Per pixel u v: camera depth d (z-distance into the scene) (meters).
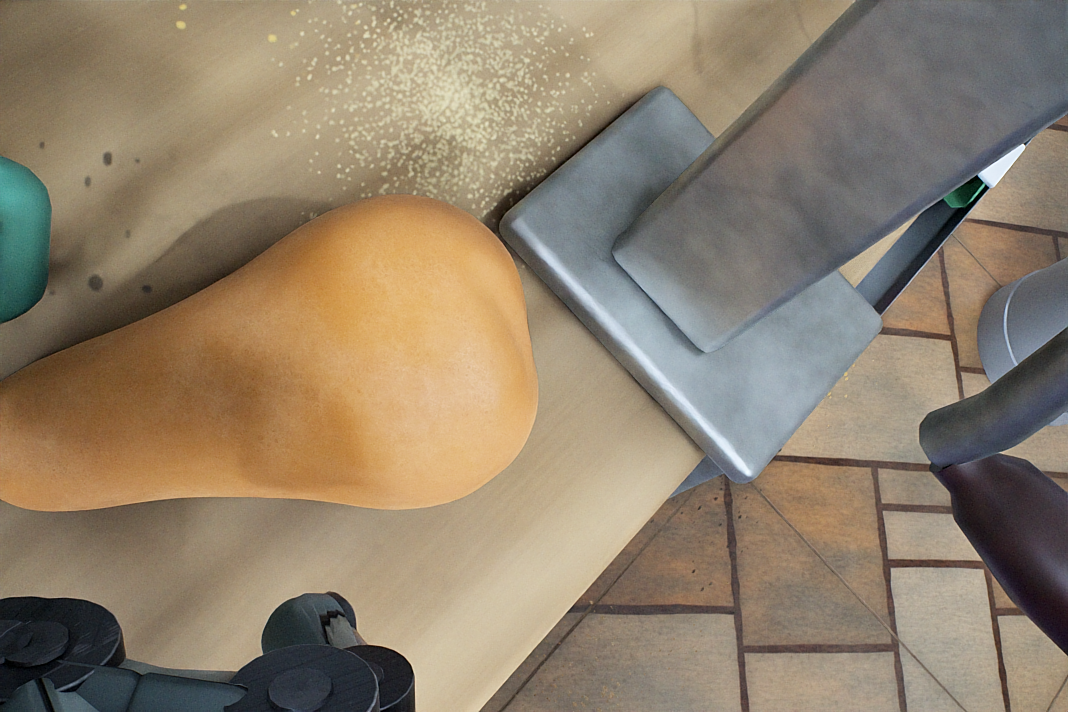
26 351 0.256
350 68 0.306
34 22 0.279
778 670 1.284
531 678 1.181
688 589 1.274
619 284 0.303
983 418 0.272
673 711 1.226
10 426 0.222
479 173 0.311
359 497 0.237
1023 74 0.196
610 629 1.228
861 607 1.347
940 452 0.288
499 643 0.275
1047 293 1.431
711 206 0.265
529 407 0.240
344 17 0.310
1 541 0.243
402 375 0.217
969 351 1.522
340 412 0.219
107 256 0.269
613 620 1.232
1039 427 0.266
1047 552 0.283
